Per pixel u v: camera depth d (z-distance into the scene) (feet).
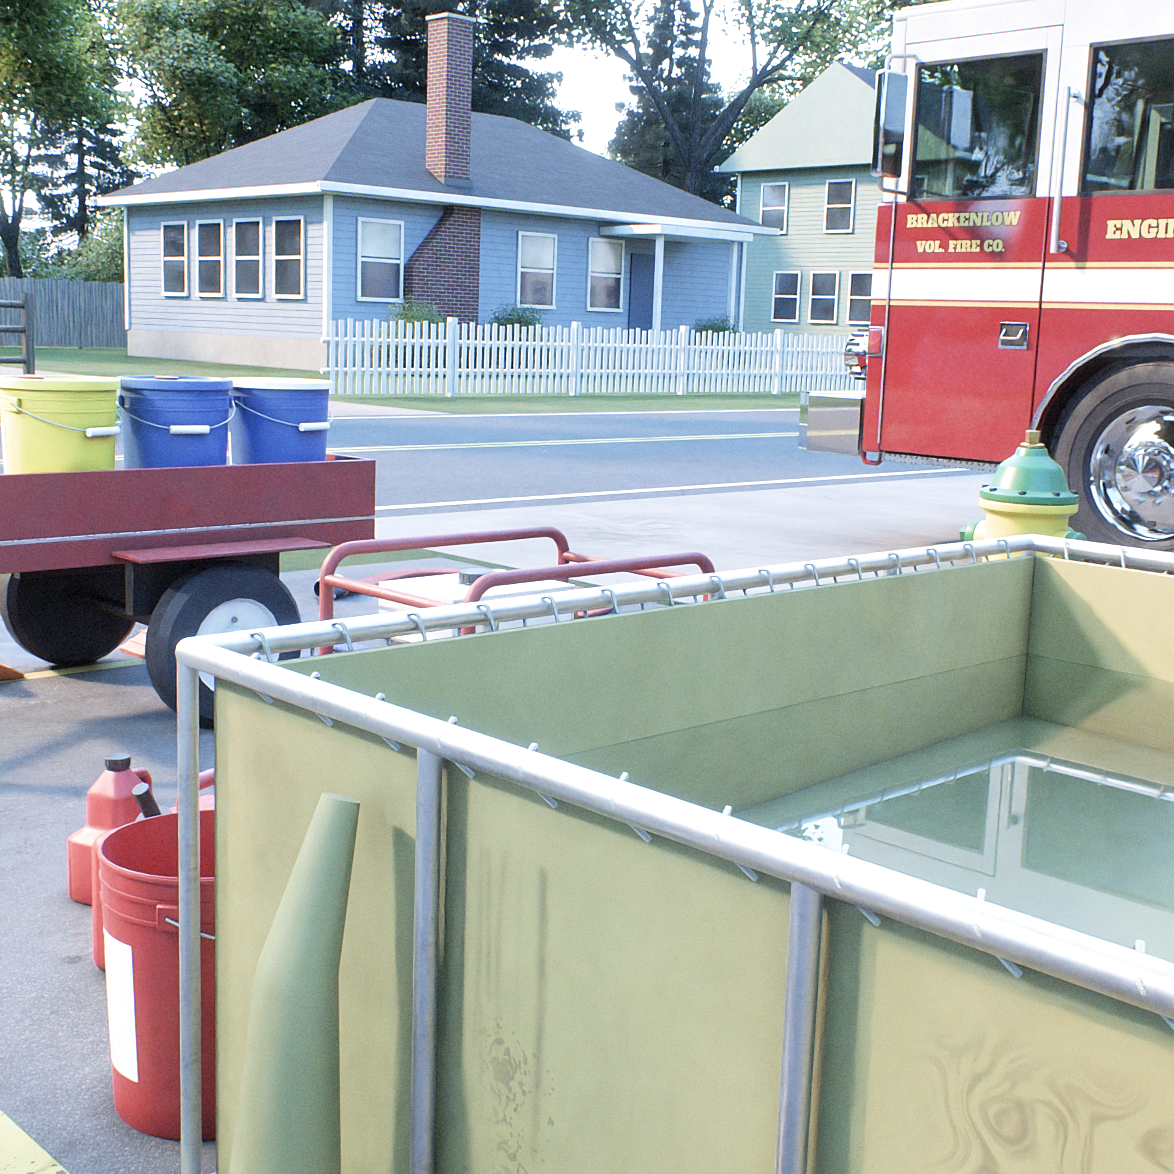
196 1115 6.128
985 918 3.351
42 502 12.524
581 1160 4.555
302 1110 4.893
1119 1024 3.257
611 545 25.514
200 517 13.521
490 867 4.745
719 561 24.178
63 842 10.502
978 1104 3.531
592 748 7.269
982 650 9.479
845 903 3.758
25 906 9.362
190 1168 6.153
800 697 8.303
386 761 5.093
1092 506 23.080
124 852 7.169
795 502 32.904
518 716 6.917
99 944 8.381
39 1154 6.631
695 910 4.127
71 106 150.771
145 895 6.577
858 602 8.538
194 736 5.879
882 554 8.761
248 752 5.722
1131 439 22.601
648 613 7.399
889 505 32.966
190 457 13.582
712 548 25.580
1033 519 14.117
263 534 13.980
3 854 10.233
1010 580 9.585
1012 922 3.312
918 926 3.488
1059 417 23.435
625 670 7.346
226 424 13.907
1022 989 3.420
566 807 4.466
